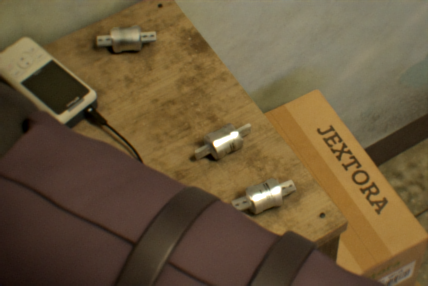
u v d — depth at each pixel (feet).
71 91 3.452
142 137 3.460
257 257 1.385
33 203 1.394
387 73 5.501
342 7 4.746
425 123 6.290
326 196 3.327
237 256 1.380
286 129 4.668
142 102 3.551
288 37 4.661
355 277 1.419
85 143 1.487
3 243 1.393
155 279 1.347
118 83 3.600
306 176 3.374
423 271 5.900
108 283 1.360
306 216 3.280
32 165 1.424
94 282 1.363
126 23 3.774
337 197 4.448
